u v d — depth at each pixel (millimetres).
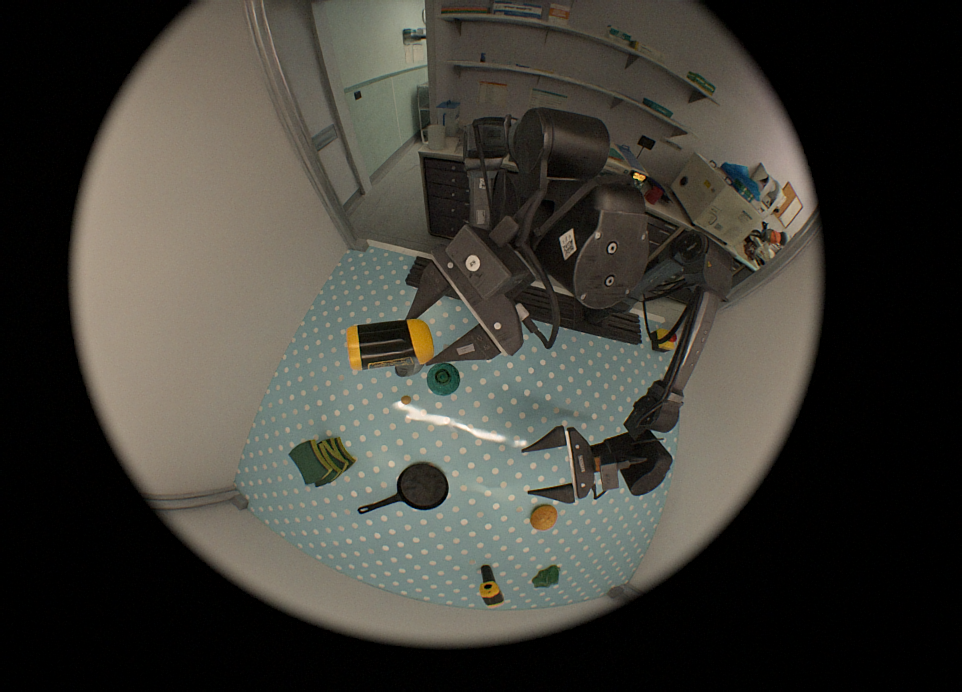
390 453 417
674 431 366
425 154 1235
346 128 1716
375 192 2430
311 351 554
